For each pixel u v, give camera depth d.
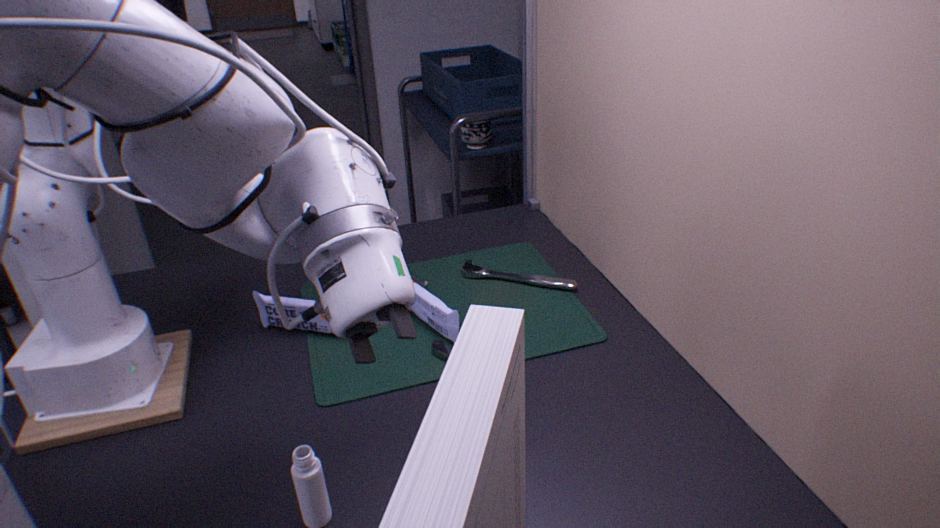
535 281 0.988
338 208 0.471
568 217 1.117
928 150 0.463
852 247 0.544
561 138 1.084
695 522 0.622
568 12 0.973
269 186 0.502
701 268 0.761
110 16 0.360
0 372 0.489
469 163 2.726
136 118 0.394
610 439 0.720
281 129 0.442
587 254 1.069
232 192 0.465
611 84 0.887
